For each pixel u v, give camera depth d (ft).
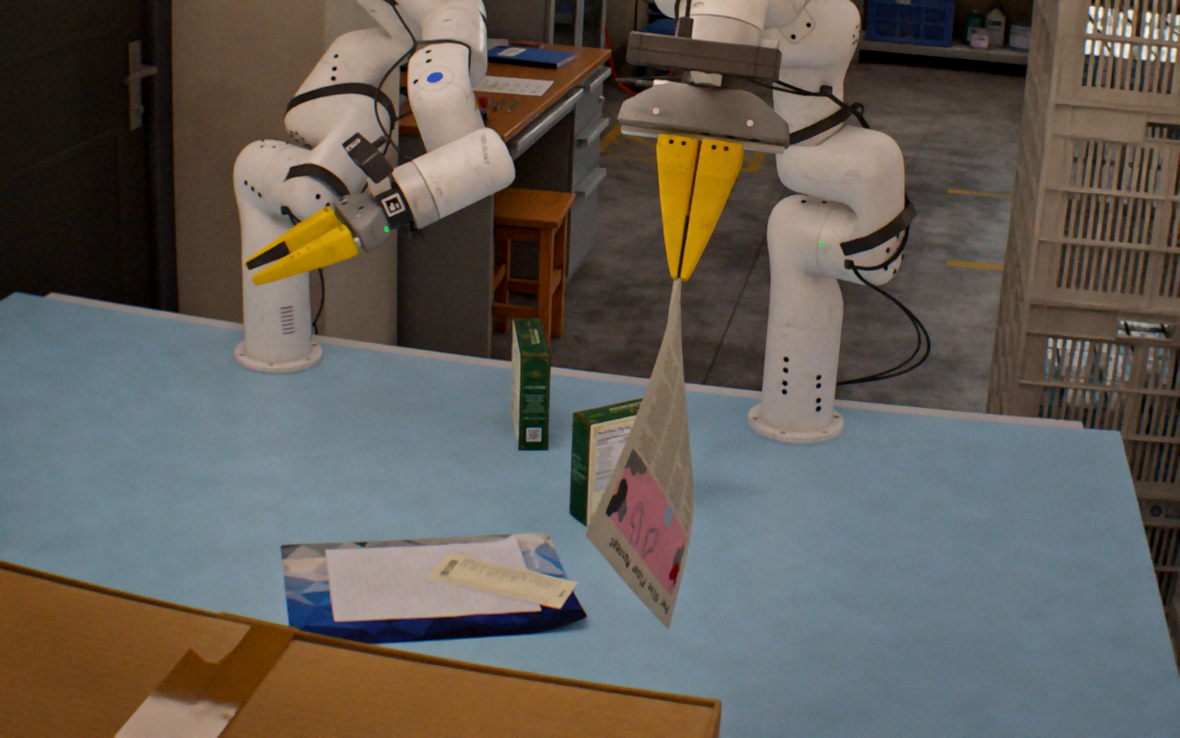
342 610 4.793
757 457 6.210
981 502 5.882
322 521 5.389
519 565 5.189
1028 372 9.409
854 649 4.787
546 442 6.135
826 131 6.052
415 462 5.942
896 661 4.721
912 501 5.874
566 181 16.000
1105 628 4.938
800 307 6.283
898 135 24.700
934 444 6.413
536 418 6.103
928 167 22.779
